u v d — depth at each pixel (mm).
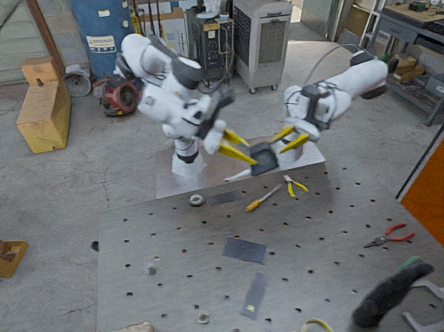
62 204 2361
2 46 3623
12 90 3796
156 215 1158
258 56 3215
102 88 3057
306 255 1017
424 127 3036
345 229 1092
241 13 3222
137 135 3026
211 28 3179
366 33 4156
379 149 2790
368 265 985
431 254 1012
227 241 1057
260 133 3011
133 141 2953
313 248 1036
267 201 1200
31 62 3046
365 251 1023
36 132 2678
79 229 2178
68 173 2627
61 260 1995
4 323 1713
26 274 1927
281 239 1066
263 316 872
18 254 1976
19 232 2171
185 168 1497
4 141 2995
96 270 1935
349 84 1093
